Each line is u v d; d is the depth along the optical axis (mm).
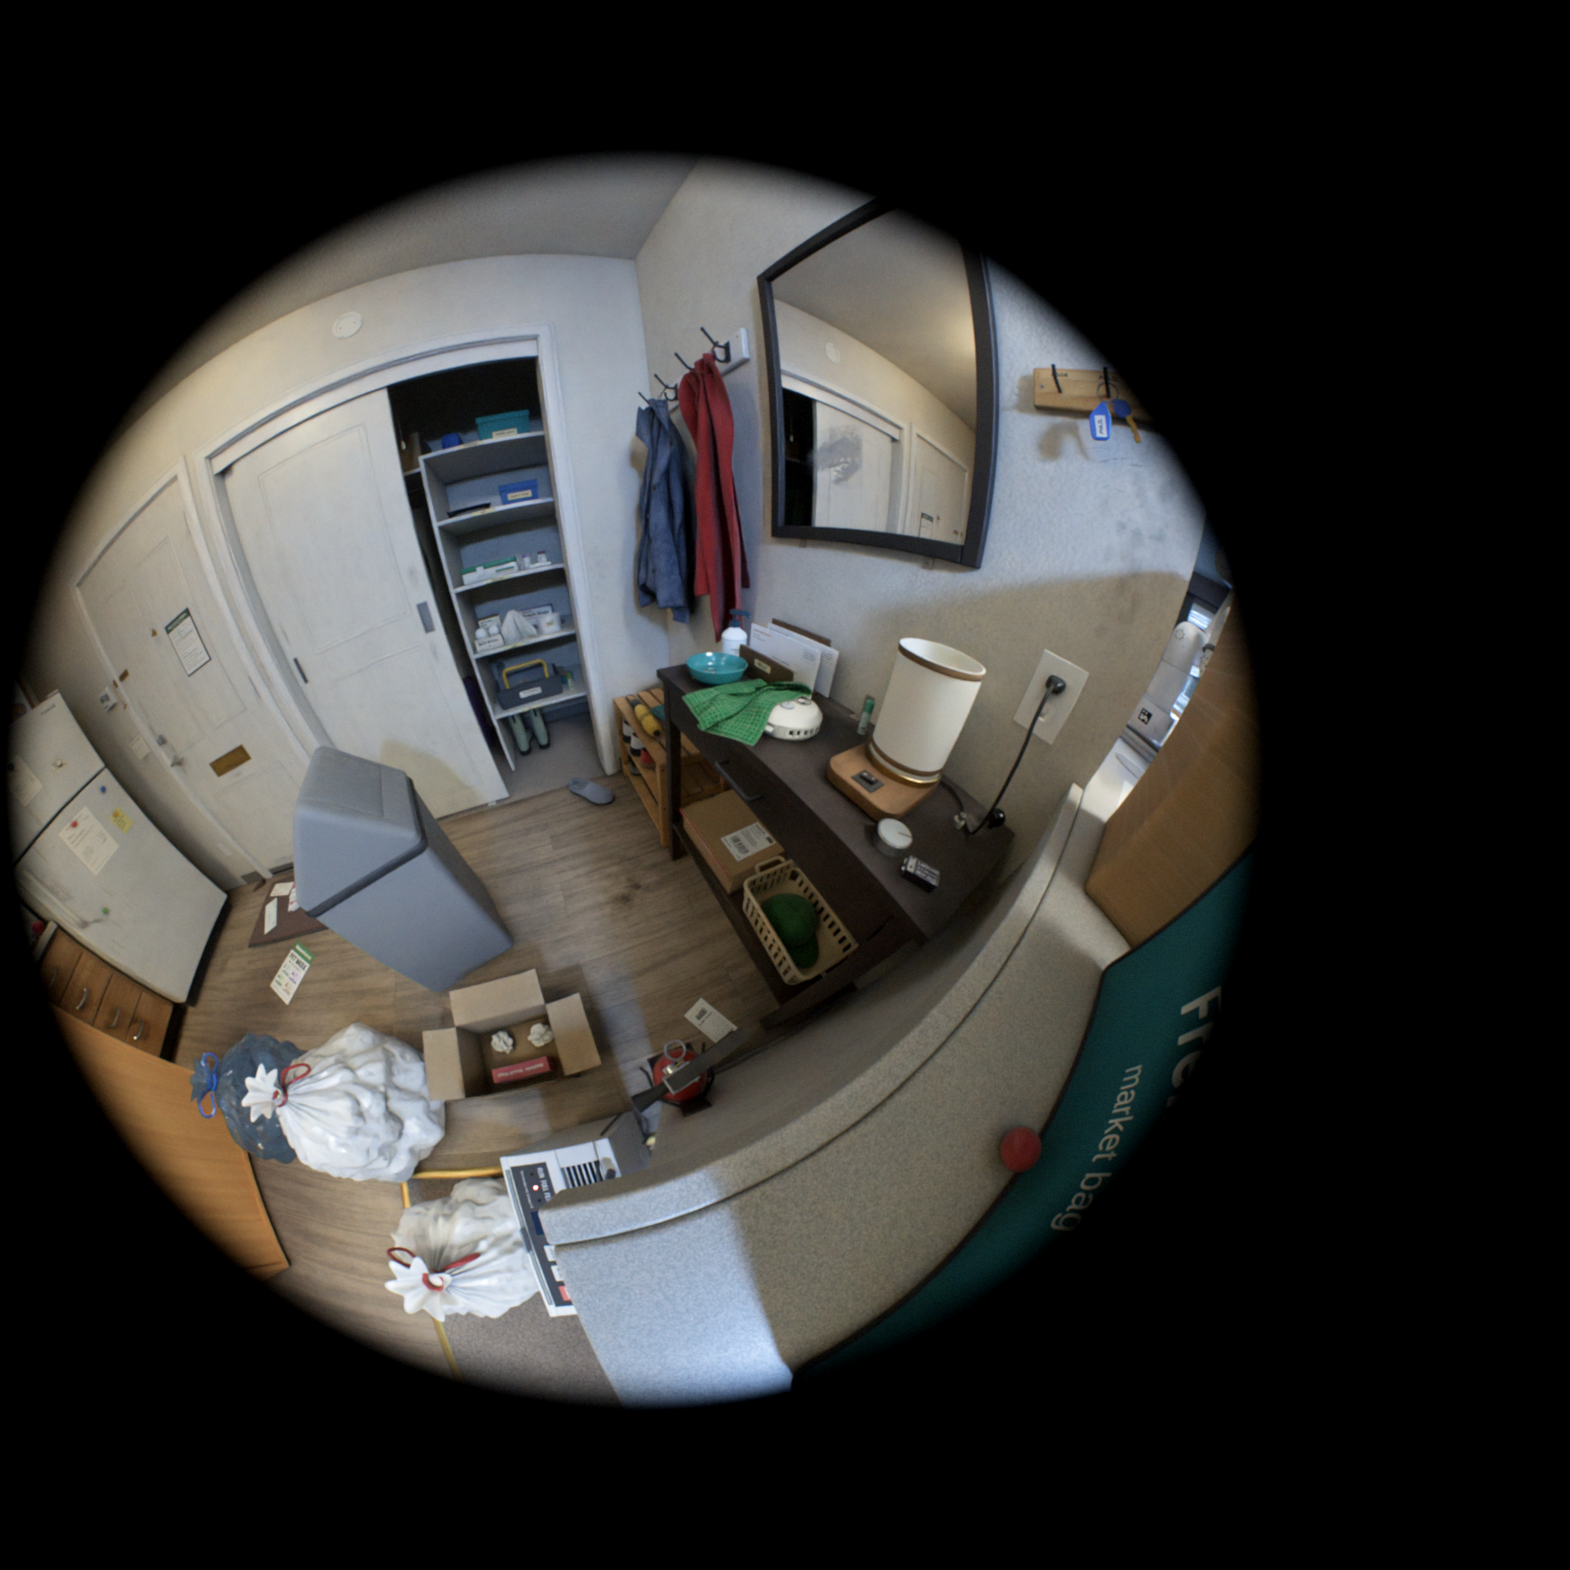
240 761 895
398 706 1176
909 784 363
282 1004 727
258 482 403
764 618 769
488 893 1207
